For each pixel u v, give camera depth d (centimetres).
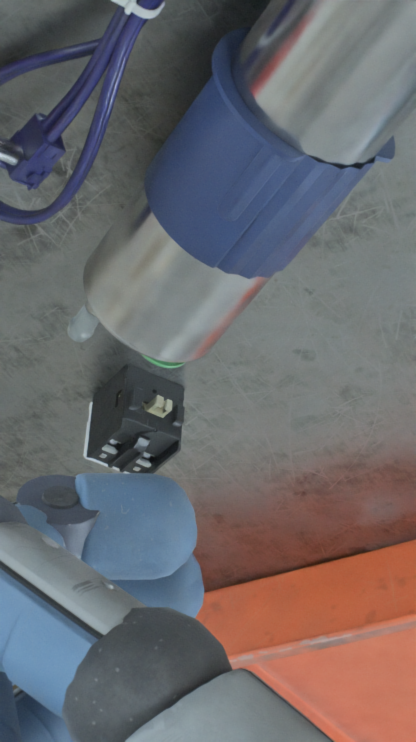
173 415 54.2
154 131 44.8
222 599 67.8
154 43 41.9
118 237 43.0
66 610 14.6
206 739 13.5
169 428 54.0
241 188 38.8
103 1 40.7
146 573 19.3
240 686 14.1
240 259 40.7
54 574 14.8
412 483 60.6
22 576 14.8
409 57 35.3
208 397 56.2
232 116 38.1
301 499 62.0
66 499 18.9
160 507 19.1
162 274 41.9
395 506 62.1
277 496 61.8
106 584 15.1
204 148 39.1
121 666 14.1
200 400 56.3
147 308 42.8
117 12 38.9
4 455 60.1
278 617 65.1
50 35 41.8
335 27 35.3
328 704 78.8
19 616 14.7
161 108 44.0
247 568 67.1
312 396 55.8
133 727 14.0
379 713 79.6
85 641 14.4
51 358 54.5
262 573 67.4
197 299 42.2
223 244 40.3
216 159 38.9
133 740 13.7
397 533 64.0
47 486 19.2
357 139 37.6
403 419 56.8
